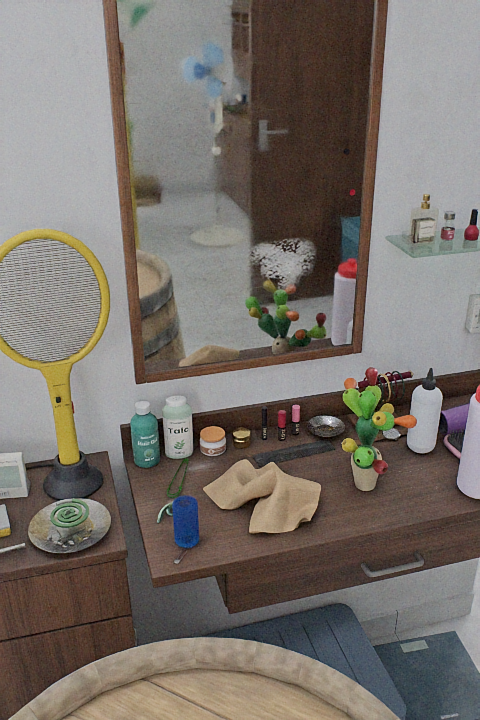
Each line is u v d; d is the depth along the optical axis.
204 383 1.522
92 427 1.497
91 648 1.355
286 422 1.608
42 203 1.261
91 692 0.942
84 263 1.332
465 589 2.090
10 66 1.147
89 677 0.943
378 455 1.367
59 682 0.931
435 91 1.362
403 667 1.940
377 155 1.390
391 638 2.057
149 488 1.413
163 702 0.940
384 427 1.277
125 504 1.612
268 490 1.342
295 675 0.957
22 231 1.274
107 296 1.268
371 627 2.032
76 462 1.391
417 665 1.945
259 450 1.524
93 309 1.272
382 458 1.494
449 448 1.503
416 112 1.371
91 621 1.323
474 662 1.978
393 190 1.434
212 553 1.250
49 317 1.361
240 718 0.918
